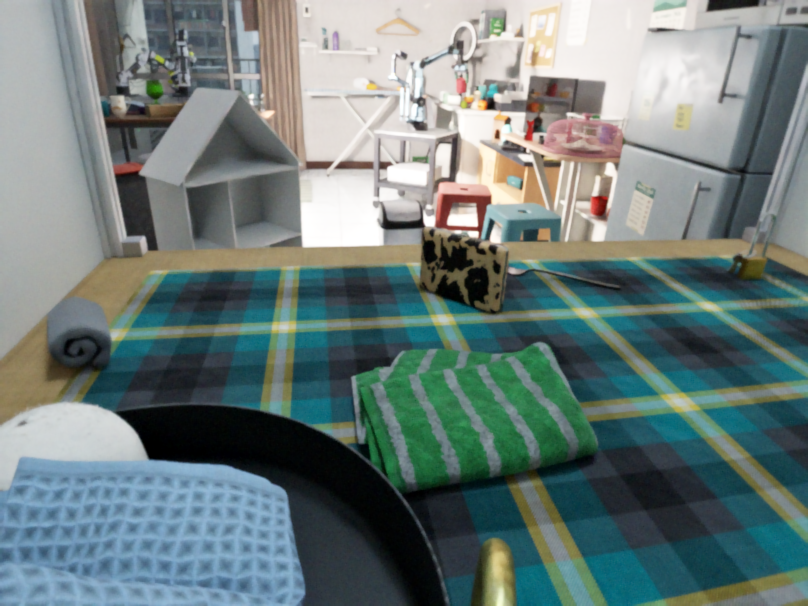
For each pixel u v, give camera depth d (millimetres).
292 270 742
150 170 1861
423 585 269
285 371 500
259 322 591
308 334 570
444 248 645
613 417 450
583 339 581
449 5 4745
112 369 490
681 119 1329
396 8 4696
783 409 465
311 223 3471
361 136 5189
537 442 376
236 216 2310
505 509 351
